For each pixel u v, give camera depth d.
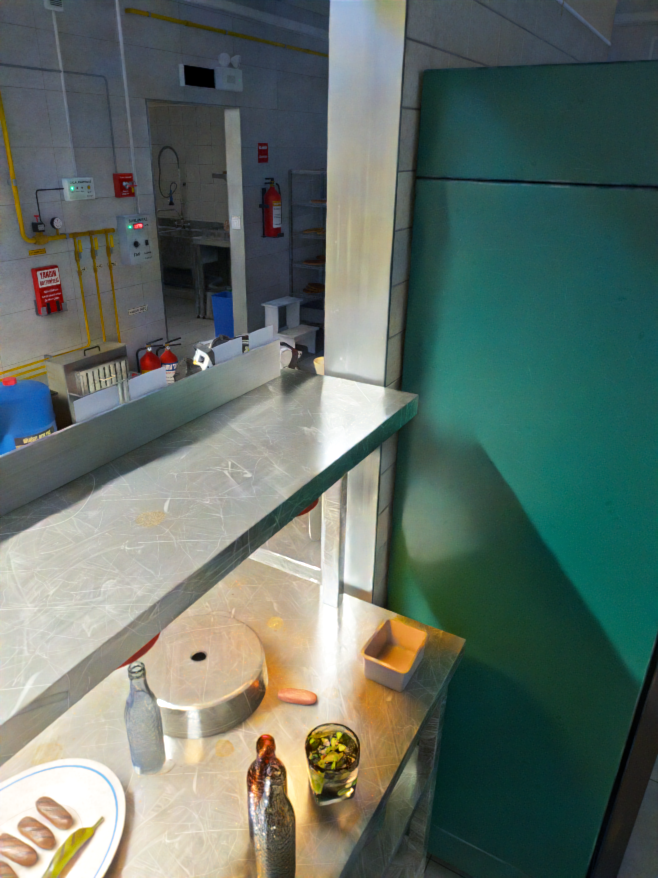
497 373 1.211
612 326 1.080
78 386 3.979
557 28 1.792
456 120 1.088
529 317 1.144
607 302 1.071
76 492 0.847
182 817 0.985
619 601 1.252
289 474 0.901
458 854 1.756
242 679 1.149
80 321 4.250
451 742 1.617
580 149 1.011
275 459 0.943
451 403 1.281
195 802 1.007
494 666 1.463
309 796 1.019
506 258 1.128
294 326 6.202
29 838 0.935
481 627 1.442
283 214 5.990
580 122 0.998
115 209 4.295
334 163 1.140
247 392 1.194
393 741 1.115
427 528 1.419
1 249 3.660
